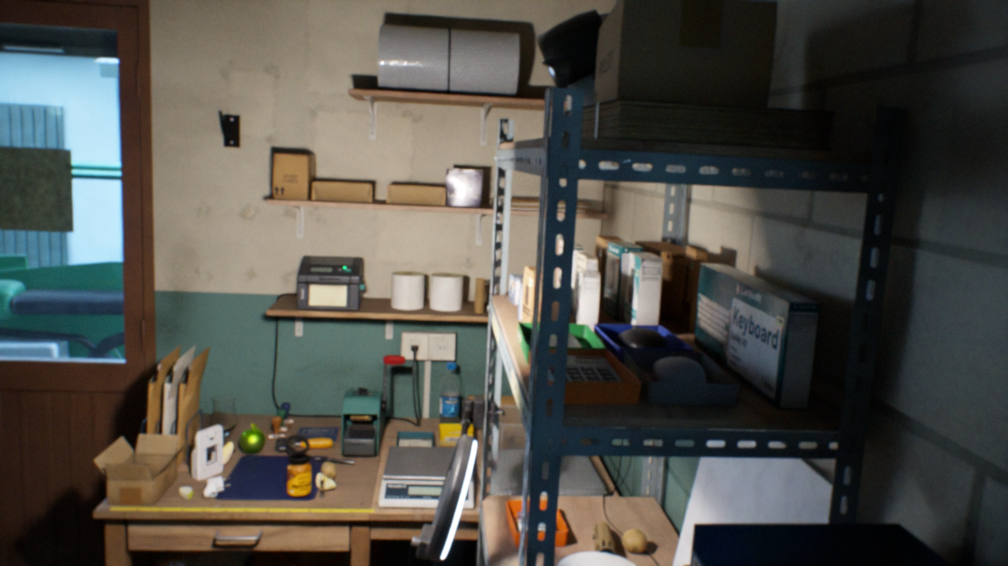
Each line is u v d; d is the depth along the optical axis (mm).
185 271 2417
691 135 872
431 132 2417
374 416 2282
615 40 965
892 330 899
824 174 866
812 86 1118
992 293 740
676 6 918
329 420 2475
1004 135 732
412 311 2295
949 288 802
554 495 897
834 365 1025
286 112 2370
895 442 886
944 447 803
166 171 2366
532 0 2382
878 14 951
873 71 961
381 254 2462
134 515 1807
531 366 892
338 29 2346
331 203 2183
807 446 1092
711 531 808
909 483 858
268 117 2368
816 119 888
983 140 760
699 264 1346
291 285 2453
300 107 2372
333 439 2301
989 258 748
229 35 2322
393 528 1910
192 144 2361
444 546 1159
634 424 895
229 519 1859
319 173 2407
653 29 922
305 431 2323
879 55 946
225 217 2403
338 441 2302
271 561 2231
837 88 1045
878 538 829
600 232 2512
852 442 919
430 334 2475
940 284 817
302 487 1902
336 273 2240
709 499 1348
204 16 2308
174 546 1858
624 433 893
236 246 2419
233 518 1829
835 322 1027
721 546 812
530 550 905
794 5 1181
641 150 846
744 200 1346
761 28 922
